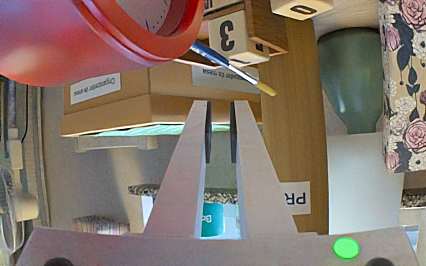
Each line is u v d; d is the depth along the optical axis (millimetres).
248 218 86
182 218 87
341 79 389
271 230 81
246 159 113
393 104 283
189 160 113
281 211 88
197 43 241
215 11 263
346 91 391
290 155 334
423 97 269
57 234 53
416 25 238
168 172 107
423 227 504
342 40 381
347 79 384
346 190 378
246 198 94
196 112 150
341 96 399
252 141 125
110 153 1024
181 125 368
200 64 313
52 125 1335
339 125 560
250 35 237
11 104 1063
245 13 241
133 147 943
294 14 243
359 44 370
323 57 407
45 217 1357
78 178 1179
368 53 367
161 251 51
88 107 412
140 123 332
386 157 321
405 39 248
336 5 308
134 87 346
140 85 339
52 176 1353
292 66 335
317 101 340
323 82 421
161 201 93
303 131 332
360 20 351
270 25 258
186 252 51
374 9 312
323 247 50
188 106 365
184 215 88
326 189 341
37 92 1377
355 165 367
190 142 125
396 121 291
